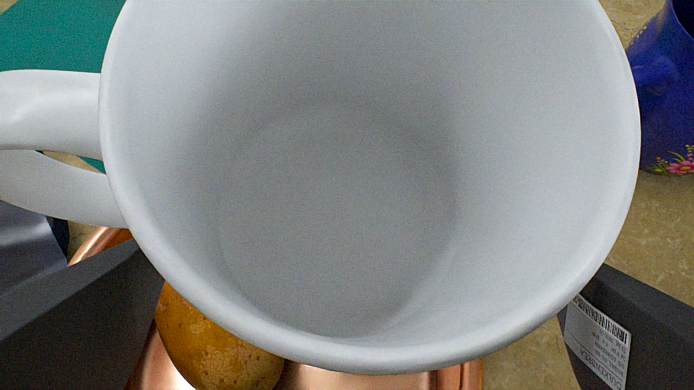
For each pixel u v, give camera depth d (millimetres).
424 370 68
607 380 78
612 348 76
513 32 103
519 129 114
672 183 359
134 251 85
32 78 88
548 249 87
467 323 81
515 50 106
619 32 426
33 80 88
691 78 278
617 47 83
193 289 67
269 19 114
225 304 68
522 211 109
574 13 88
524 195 111
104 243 259
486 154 132
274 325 70
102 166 385
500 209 123
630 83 81
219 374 251
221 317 67
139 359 314
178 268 68
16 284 322
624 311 74
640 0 442
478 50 115
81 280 74
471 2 106
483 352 68
